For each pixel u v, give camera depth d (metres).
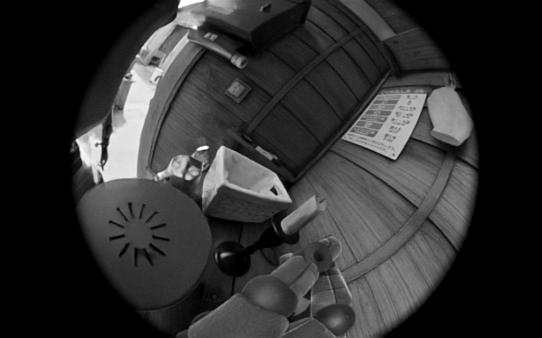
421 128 0.142
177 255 0.056
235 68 0.374
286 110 0.471
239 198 0.235
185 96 0.395
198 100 0.415
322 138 0.524
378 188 0.215
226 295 0.119
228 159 0.314
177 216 0.085
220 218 0.280
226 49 0.258
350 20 0.221
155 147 0.468
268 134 0.503
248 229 0.318
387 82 0.332
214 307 0.082
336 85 0.425
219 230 0.248
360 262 0.136
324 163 0.465
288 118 0.485
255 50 0.308
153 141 0.445
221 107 0.444
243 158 0.351
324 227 0.279
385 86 0.336
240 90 0.385
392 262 0.087
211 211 0.245
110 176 0.292
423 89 0.122
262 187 0.421
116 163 0.381
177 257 0.055
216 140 0.494
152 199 0.072
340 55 0.354
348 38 0.291
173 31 1.573
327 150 0.496
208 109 0.438
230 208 0.256
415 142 0.158
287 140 0.520
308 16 0.246
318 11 0.220
